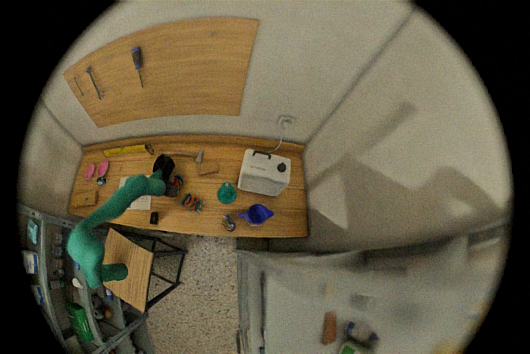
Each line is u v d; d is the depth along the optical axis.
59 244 0.365
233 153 0.939
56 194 0.365
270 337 0.318
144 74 0.357
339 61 0.389
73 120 0.338
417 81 0.193
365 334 0.275
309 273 0.172
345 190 0.621
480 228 0.075
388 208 0.392
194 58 0.369
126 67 0.278
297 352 0.313
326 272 0.149
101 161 0.694
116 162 0.733
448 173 0.177
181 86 0.491
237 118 0.770
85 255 0.160
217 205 0.840
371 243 0.450
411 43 0.130
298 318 0.349
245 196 0.887
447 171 0.179
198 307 1.373
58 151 0.327
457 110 0.104
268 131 0.886
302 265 0.241
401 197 0.341
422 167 0.260
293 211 0.927
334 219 0.689
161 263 1.408
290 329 0.335
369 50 0.290
